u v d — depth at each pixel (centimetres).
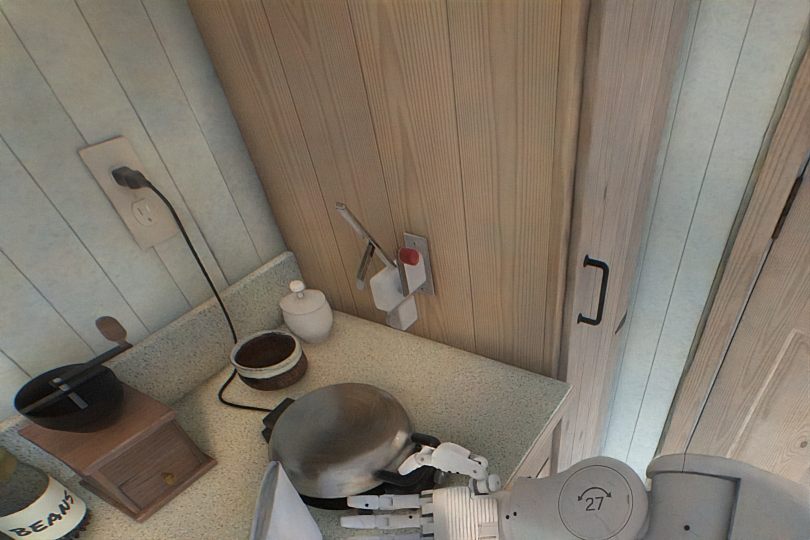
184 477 71.2
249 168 81.3
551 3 49.6
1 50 55.0
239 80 71.6
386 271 73.9
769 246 95.8
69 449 60.8
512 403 82.1
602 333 99.5
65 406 63.1
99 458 60.0
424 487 67.1
